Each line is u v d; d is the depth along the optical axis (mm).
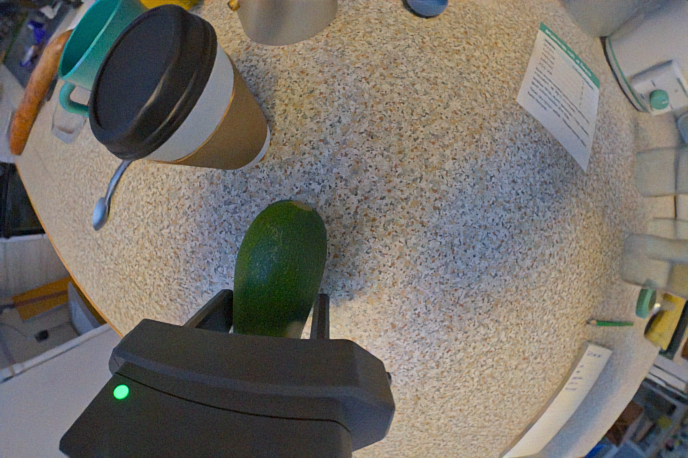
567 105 143
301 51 149
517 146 148
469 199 150
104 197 153
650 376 386
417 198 151
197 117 66
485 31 144
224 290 131
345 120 151
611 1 96
